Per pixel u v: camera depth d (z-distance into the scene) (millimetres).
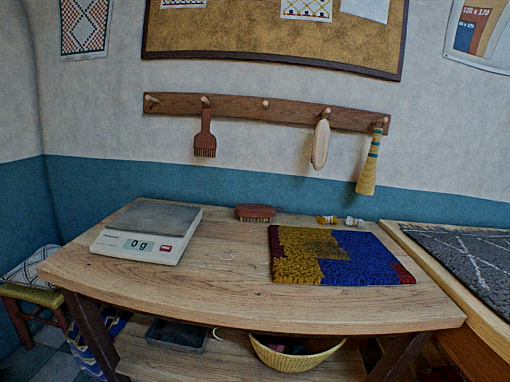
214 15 659
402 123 760
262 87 754
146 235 552
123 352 662
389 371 491
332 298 447
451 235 705
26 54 694
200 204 903
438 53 656
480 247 612
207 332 803
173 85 764
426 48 656
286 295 449
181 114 799
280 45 685
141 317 836
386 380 506
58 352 779
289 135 805
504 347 306
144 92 754
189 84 761
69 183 925
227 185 883
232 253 586
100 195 934
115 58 732
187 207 738
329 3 622
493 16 591
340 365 706
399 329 386
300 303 429
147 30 681
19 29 660
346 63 690
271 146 823
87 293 403
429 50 657
